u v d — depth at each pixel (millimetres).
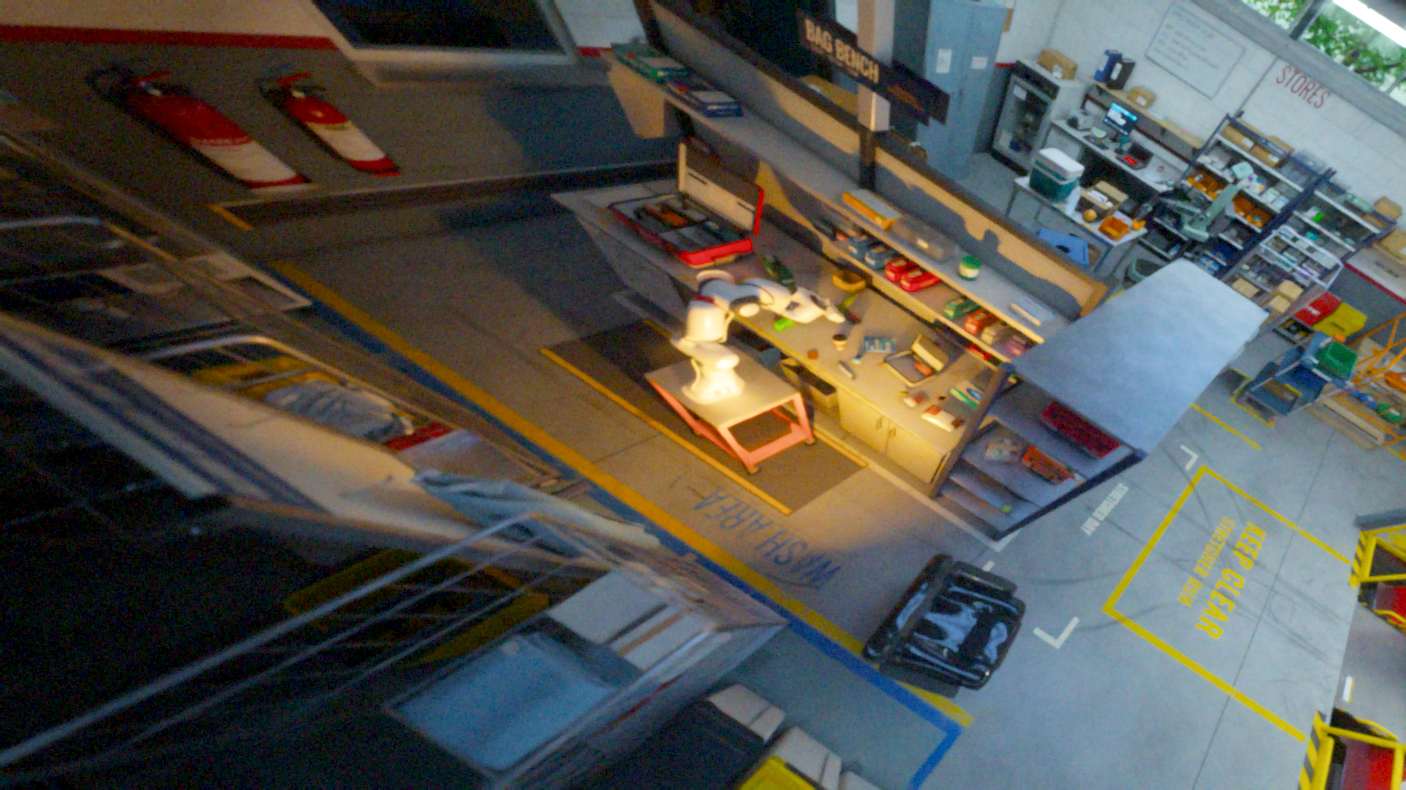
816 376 2946
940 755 2188
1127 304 1864
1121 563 3141
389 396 1396
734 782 1734
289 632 1696
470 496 1178
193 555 1381
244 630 1662
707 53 1950
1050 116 5055
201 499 691
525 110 2576
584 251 3004
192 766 1475
